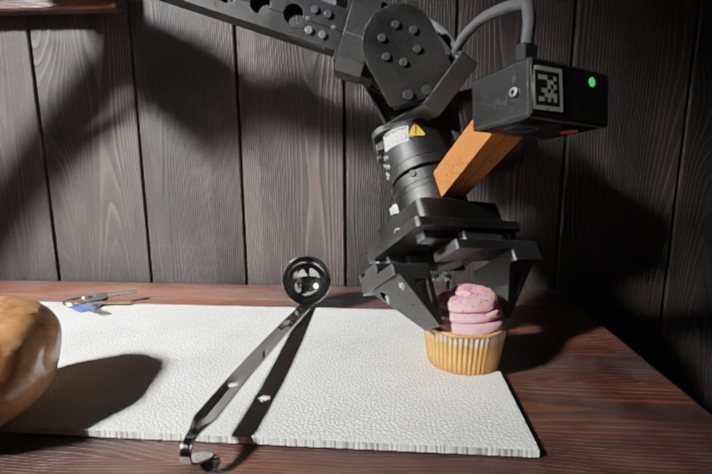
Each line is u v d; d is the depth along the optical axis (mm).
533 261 350
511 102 248
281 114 523
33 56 540
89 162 552
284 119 524
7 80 542
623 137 498
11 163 560
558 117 247
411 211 325
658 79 485
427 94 345
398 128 370
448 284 553
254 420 265
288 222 545
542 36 487
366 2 343
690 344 533
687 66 480
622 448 246
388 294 323
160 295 514
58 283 563
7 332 252
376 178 528
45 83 539
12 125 551
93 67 531
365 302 486
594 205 513
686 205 506
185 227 557
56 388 302
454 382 307
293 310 432
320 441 246
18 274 586
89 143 548
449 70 337
